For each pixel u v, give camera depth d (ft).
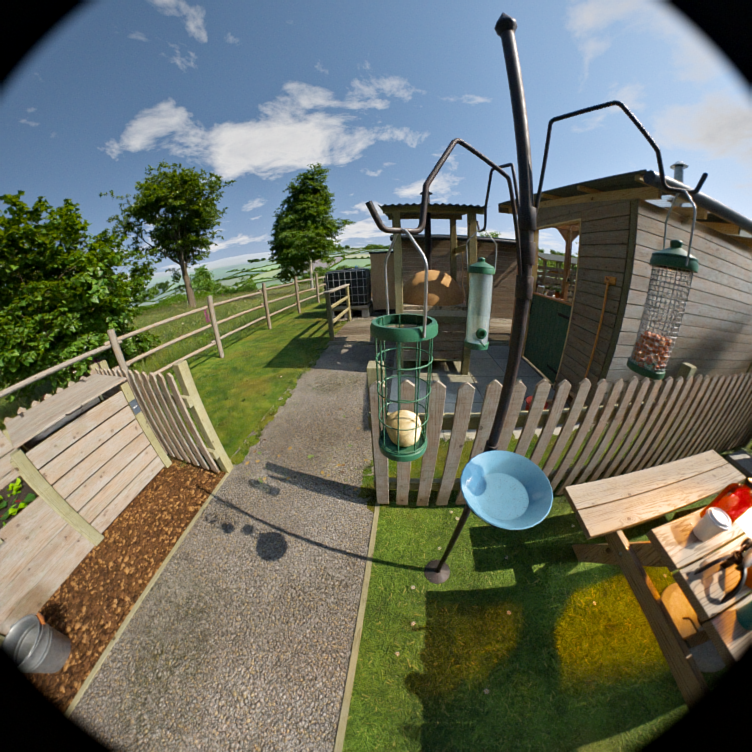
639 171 2.287
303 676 1.450
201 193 35.763
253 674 1.359
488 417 3.034
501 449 3.253
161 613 1.745
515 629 1.773
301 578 2.877
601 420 2.788
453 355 9.317
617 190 3.375
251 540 3.457
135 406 4.112
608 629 1.244
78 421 2.627
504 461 1.473
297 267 44.639
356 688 1.347
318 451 5.945
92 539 2.246
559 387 2.685
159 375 3.743
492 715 0.849
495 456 1.504
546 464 3.299
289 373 10.572
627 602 1.421
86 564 1.851
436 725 0.869
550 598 2.013
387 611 2.371
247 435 6.503
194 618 1.867
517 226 0.943
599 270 4.810
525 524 0.974
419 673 1.491
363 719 0.990
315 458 5.702
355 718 1.000
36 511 1.389
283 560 3.161
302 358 12.225
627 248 3.600
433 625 2.097
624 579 1.743
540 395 2.779
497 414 1.471
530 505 1.148
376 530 3.795
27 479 1.383
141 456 4.140
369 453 5.827
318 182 35.350
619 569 1.923
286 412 7.683
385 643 1.916
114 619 1.311
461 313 8.468
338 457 5.730
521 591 2.273
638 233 3.161
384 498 4.111
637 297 3.798
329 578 2.911
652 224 2.937
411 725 0.902
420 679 1.416
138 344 12.788
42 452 1.779
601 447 3.010
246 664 1.463
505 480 1.393
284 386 9.415
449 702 1.097
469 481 1.375
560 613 1.751
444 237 15.817
